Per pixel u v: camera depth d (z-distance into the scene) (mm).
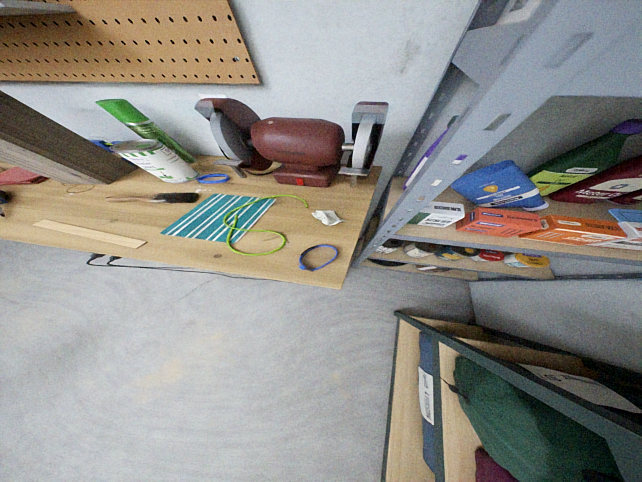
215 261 293
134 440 660
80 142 401
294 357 828
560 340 577
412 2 215
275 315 956
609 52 77
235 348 855
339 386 757
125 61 317
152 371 799
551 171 350
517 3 185
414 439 599
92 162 423
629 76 84
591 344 509
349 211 375
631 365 434
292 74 311
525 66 85
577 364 484
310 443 651
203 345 865
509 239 361
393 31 241
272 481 595
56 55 324
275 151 333
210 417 699
